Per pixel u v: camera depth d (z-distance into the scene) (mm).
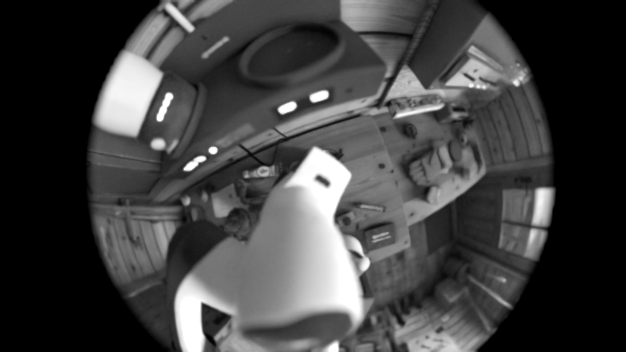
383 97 347
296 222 88
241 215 217
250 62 98
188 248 69
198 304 60
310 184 159
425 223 1128
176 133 83
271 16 72
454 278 698
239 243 125
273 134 402
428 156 421
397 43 144
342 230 406
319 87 96
